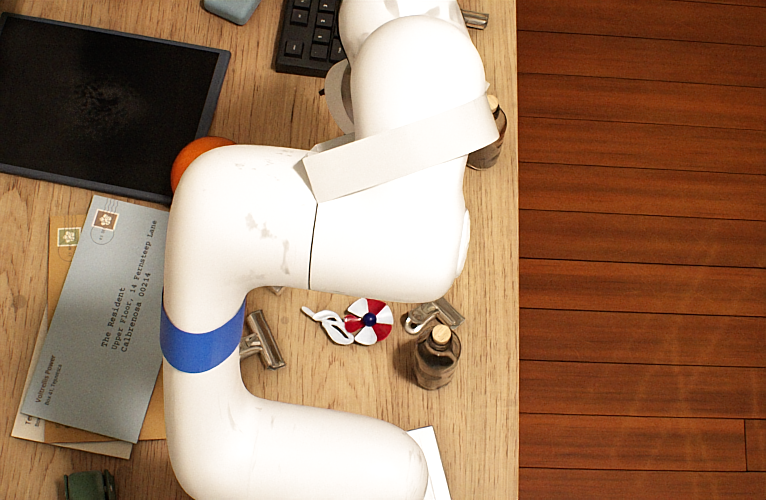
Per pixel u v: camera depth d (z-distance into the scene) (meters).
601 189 2.105
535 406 1.953
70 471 1.137
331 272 0.743
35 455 1.142
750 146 2.147
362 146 0.726
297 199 0.735
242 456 0.847
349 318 1.194
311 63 1.294
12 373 1.172
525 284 2.033
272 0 1.344
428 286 0.745
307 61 1.295
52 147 1.257
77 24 1.316
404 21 0.744
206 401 0.814
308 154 0.759
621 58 2.208
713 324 2.015
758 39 2.235
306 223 0.733
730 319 2.020
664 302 2.028
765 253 2.068
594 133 2.146
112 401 1.156
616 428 1.942
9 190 1.247
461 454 1.156
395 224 0.731
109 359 1.173
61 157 1.253
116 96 1.282
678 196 2.104
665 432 1.941
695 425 1.947
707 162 2.132
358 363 1.188
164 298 0.790
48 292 1.200
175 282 0.764
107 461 1.142
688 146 2.143
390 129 0.728
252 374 1.180
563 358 1.986
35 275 1.212
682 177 2.119
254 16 1.336
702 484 1.910
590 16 2.240
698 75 2.200
